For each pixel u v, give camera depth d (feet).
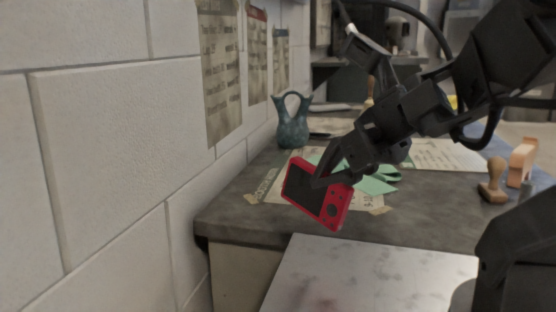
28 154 1.119
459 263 1.538
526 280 0.727
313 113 5.037
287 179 1.591
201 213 2.164
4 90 1.036
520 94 0.959
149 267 1.793
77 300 1.345
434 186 2.452
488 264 0.758
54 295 1.242
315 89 6.510
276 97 3.298
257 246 2.085
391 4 1.272
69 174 1.277
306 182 1.528
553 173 9.829
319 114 4.957
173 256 2.018
